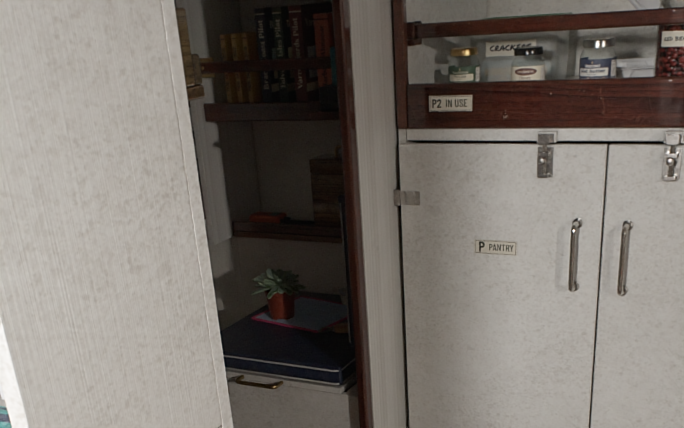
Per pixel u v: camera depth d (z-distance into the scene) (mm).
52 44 613
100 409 713
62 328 662
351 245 1902
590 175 1794
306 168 2731
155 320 757
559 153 1805
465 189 1934
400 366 2213
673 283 1808
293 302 2452
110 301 704
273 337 2345
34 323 637
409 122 1946
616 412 1990
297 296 2655
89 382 697
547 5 2214
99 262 686
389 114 1938
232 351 2273
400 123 1957
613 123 1746
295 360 2183
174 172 750
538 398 2069
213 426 860
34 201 620
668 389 1909
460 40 2161
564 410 2050
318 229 2602
